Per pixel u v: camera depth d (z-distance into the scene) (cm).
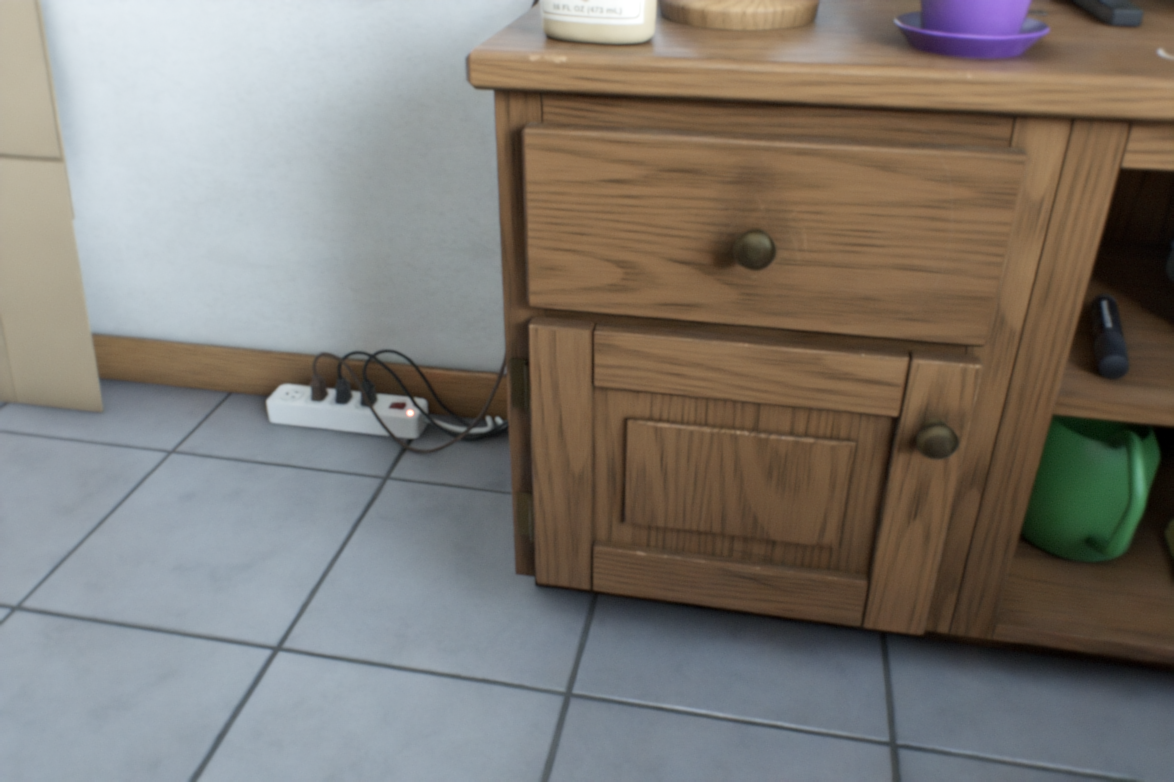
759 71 69.2
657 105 74.3
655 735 92.4
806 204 73.6
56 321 138.1
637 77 71.1
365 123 123.6
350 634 103.9
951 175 70.5
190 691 97.2
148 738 92.2
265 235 134.3
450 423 139.9
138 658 101.0
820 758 90.1
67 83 129.1
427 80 119.3
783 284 77.0
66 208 131.5
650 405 85.9
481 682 98.4
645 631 104.2
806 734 92.5
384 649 102.0
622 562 93.8
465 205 126.2
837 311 77.2
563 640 103.1
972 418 81.5
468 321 134.5
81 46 126.2
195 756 90.4
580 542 93.6
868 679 98.4
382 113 122.5
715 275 77.8
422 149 123.7
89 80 128.3
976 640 101.7
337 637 103.5
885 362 78.5
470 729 93.1
